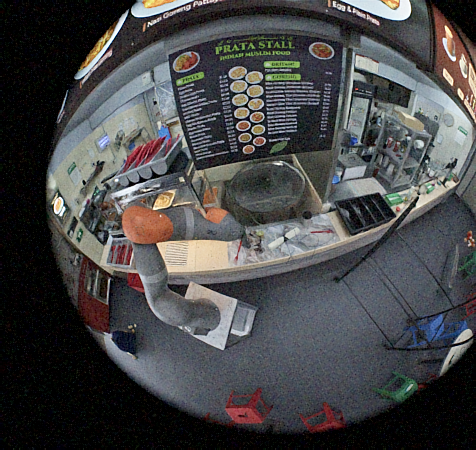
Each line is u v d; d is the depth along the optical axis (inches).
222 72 16.63
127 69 21.64
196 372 22.60
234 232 24.76
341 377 24.92
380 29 9.50
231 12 7.52
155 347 24.49
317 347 38.91
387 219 41.76
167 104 56.29
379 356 28.66
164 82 53.65
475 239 54.43
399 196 51.34
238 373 27.78
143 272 12.21
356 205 50.60
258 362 33.53
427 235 72.32
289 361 34.40
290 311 52.27
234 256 38.49
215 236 22.04
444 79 14.62
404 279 55.52
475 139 41.49
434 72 13.82
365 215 46.37
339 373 26.93
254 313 47.31
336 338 41.08
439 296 39.73
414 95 91.64
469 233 57.91
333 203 51.54
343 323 46.00
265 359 34.93
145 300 43.08
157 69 43.99
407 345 27.23
